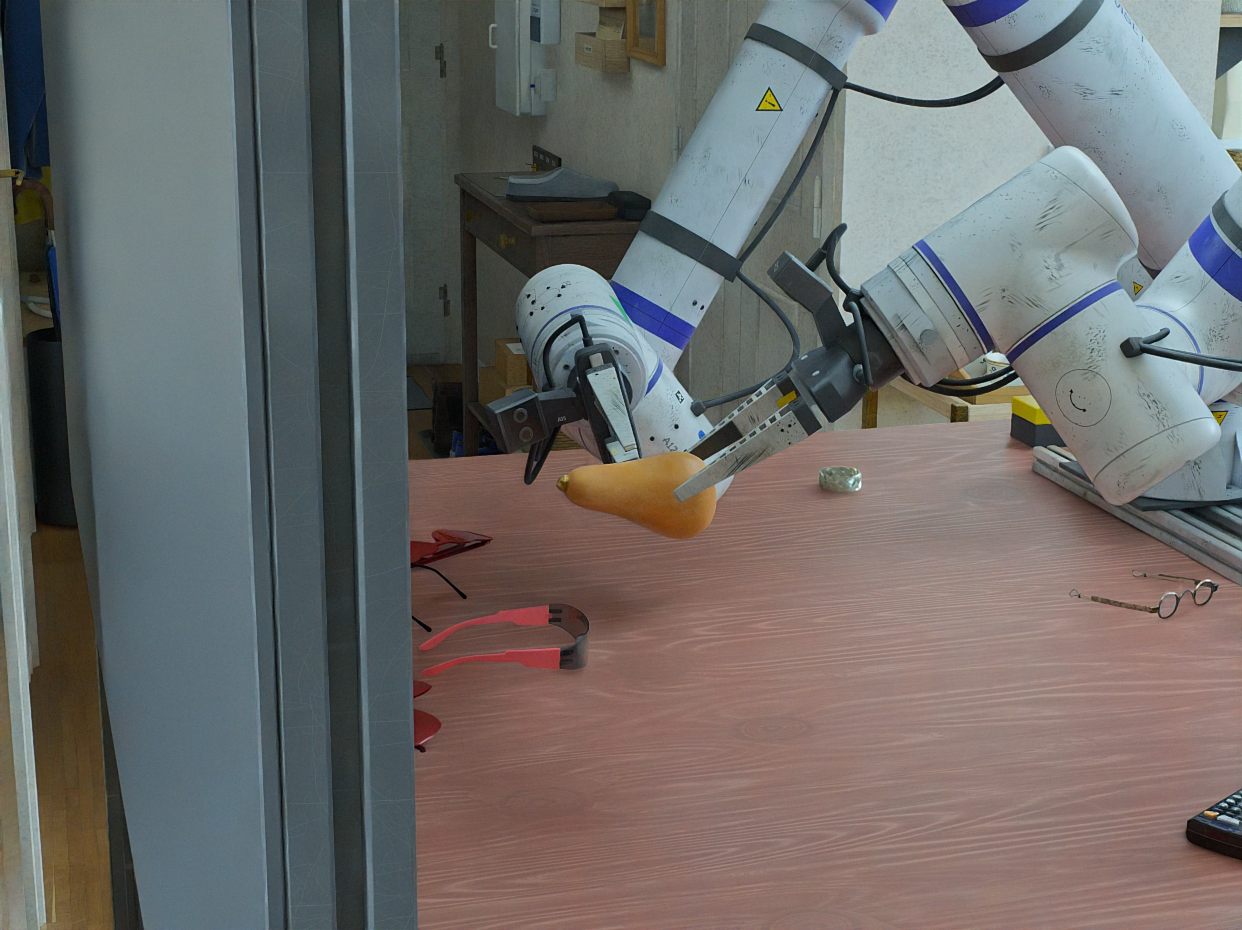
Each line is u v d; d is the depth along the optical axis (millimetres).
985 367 3629
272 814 614
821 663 1926
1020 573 2183
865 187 3697
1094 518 2376
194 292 705
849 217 3703
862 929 1434
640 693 1851
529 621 1980
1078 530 2331
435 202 7010
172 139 747
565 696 1843
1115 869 1525
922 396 3555
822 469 2500
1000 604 2088
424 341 7124
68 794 3767
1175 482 2311
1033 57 1963
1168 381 1520
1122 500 1537
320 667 606
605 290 1927
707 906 1465
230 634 666
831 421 1549
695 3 4422
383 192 576
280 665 603
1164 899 1480
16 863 2243
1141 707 1828
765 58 2041
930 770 1694
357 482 596
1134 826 1595
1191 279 1611
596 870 1517
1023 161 3766
